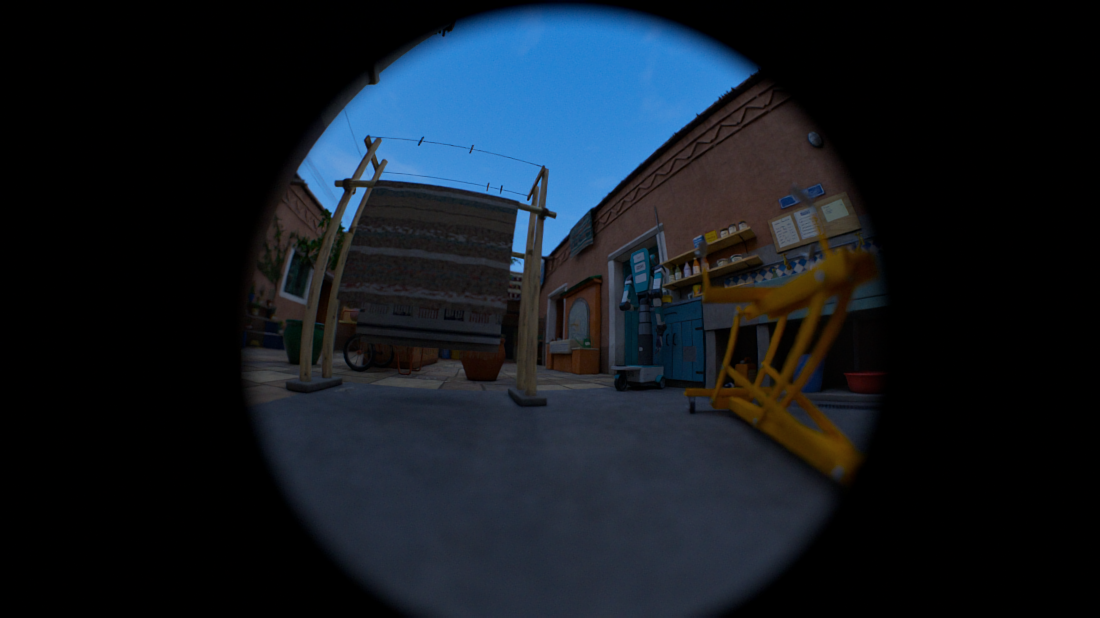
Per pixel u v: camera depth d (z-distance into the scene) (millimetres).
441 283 986
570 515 292
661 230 2691
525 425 802
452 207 1029
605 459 519
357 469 287
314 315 709
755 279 1547
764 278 1462
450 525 230
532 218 1566
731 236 1613
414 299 912
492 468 440
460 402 1077
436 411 844
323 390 733
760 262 1461
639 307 2279
